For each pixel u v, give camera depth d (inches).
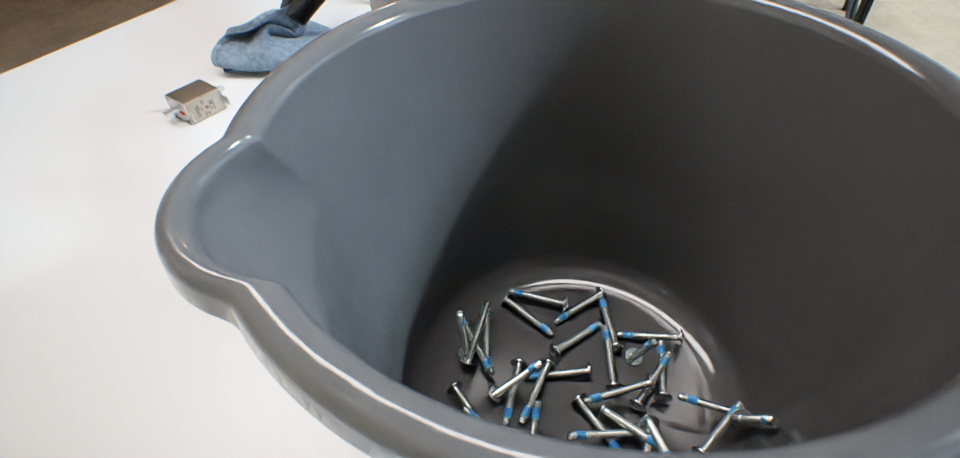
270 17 29.63
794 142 13.36
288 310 6.67
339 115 12.22
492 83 15.20
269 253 9.51
